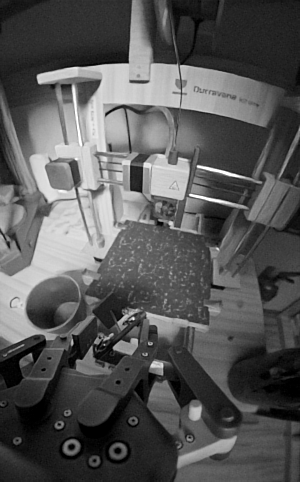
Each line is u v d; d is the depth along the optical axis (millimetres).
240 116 186
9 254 324
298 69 235
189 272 312
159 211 217
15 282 355
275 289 697
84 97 203
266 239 655
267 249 692
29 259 388
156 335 116
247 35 225
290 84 260
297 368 132
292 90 268
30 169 651
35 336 89
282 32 193
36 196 509
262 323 341
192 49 263
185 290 284
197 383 62
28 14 207
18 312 306
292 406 123
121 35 274
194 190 583
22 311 310
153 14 110
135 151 524
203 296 278
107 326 210
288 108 158
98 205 361
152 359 84
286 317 1001
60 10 213
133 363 71
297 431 494
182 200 207
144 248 345
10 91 372
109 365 242
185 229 552
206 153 480
